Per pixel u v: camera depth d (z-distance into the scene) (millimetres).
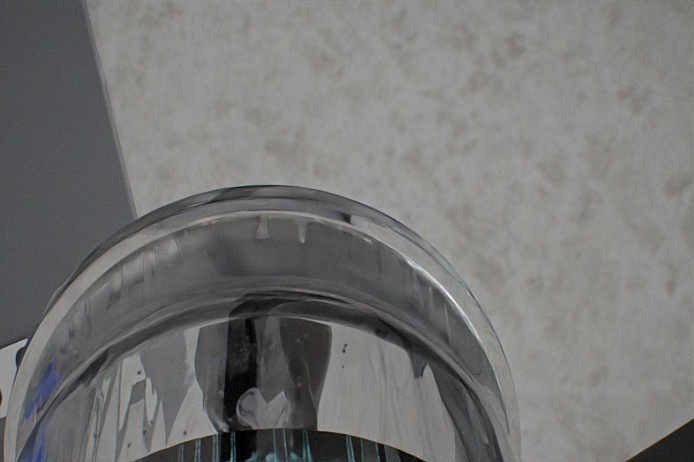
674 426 293
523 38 311
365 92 319
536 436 300
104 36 336
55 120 334
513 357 303
